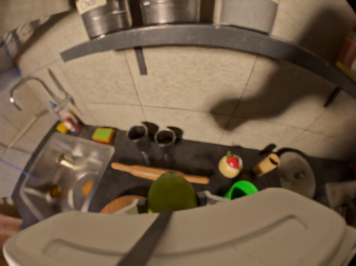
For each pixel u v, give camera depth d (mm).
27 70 292
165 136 416
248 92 242
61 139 538
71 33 187
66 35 190
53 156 527
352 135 167
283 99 222
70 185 526
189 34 93
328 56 95
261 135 346
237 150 415
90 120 526
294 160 292
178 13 93
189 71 241
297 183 245
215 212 65
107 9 94
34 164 408
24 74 313
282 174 275
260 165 320
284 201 52
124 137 488
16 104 190
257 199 66
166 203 96
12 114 318
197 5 93
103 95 360
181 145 447
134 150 445
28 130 427
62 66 275
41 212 281
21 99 357
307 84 166
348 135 181
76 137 506
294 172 267
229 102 281
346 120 155
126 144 465
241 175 355
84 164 609
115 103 382
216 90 263
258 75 202
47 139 515
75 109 473
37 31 161
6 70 225
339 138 215
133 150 445
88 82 321
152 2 84
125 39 106
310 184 230
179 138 468
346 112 141
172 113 365
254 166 359
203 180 329
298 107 219
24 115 392
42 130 521
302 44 115
